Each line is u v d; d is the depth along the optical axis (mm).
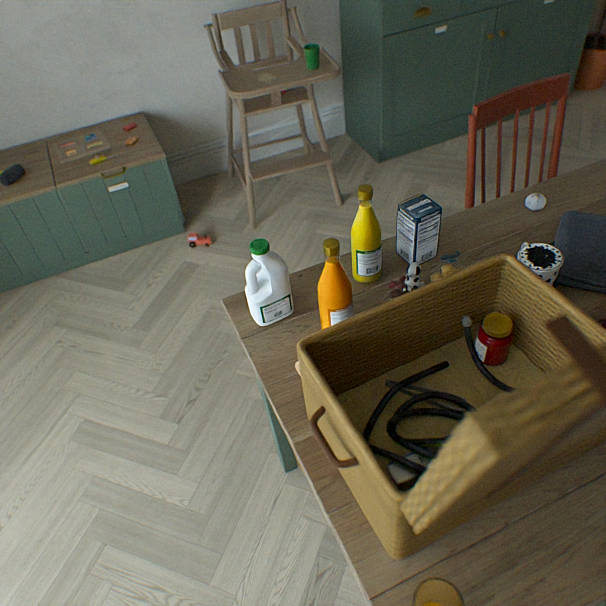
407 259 1364
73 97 2635
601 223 1361
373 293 1305
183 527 1719
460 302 1076
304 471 1011
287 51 2673
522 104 1741
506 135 3193
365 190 1171
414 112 2951
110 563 1661
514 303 1079
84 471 1889
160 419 2012
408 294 992
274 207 2889
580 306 1219
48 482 1872
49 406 2099
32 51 2448
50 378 2197
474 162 1750
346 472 937
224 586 1586
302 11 2826
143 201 2582
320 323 1252
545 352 1048
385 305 979
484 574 851
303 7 2816
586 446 944
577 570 843
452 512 665
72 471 1893
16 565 1683
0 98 2512
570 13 2965
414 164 3061
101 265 2674
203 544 1676
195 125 2973
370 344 1027
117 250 2706
